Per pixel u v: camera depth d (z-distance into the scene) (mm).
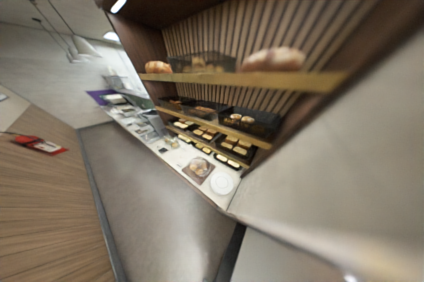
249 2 359
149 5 424
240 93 614
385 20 169
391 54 152
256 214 244
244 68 308
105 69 2767
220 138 823
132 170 1756
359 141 119
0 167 817
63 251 691
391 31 139
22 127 1373
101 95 2492
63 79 2332
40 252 614
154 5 423
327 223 100
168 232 1068
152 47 660
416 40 128
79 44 990
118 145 2372
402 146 84
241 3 372
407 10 133
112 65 2832
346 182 106
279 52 245
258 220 230
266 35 391
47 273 572
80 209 1028
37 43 1916
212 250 962
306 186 153
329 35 309
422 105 87
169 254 937
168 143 1188
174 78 478
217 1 395
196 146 1115
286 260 295
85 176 1511
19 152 1044
